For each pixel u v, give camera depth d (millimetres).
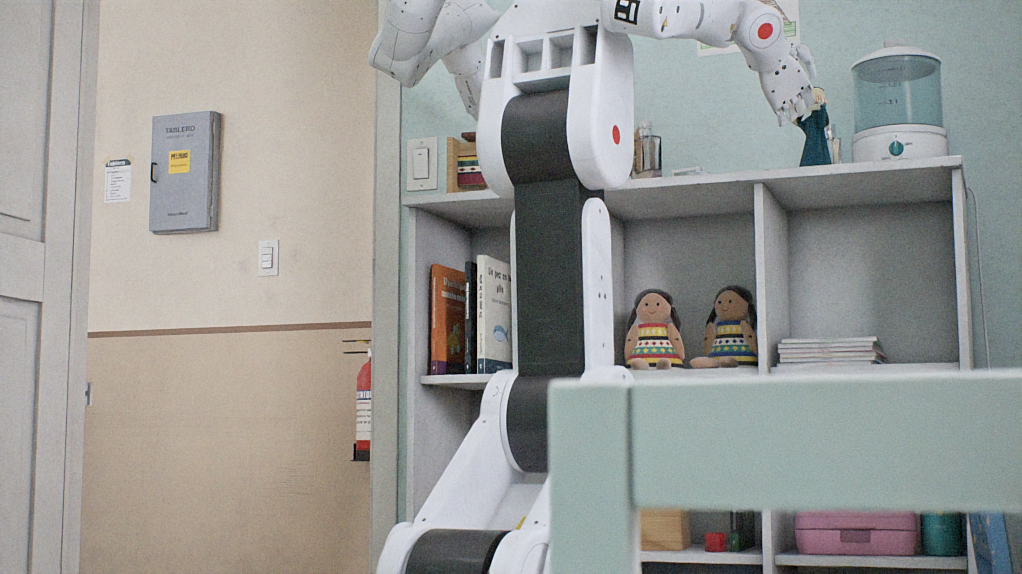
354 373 4205
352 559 4131
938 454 576
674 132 2767
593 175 1957
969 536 2180
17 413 3048
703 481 610
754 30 2185
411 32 2311
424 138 2961
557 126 1951
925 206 2552
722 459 608
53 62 3219
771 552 2291
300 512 4214
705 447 612
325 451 4208
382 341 2930
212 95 4517
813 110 2422
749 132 2712
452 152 2634
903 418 583
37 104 3173
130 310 4530
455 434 2739
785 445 599
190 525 4348
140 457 4446
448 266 2745
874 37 2646
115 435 4491
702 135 2745
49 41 3226
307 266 4310
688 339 2683
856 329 2570
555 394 639
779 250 2520
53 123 3209
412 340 2574
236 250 4411
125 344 4521
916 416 581
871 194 2483
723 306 2533
